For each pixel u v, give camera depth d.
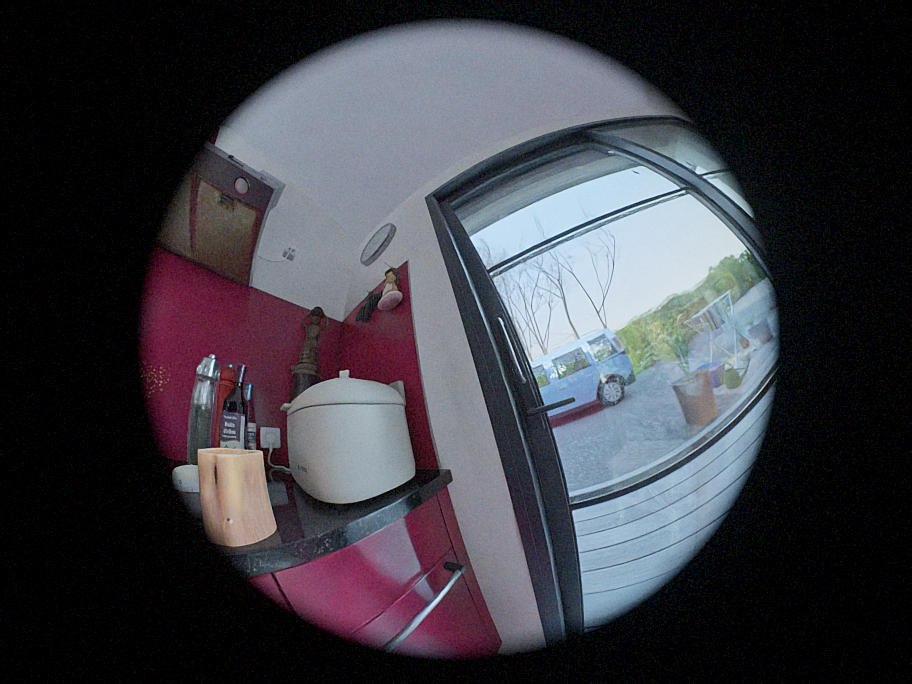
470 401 0.328
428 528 0.189
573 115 0.406
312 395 0.196
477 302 0.376
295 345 0.537
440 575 0.129
